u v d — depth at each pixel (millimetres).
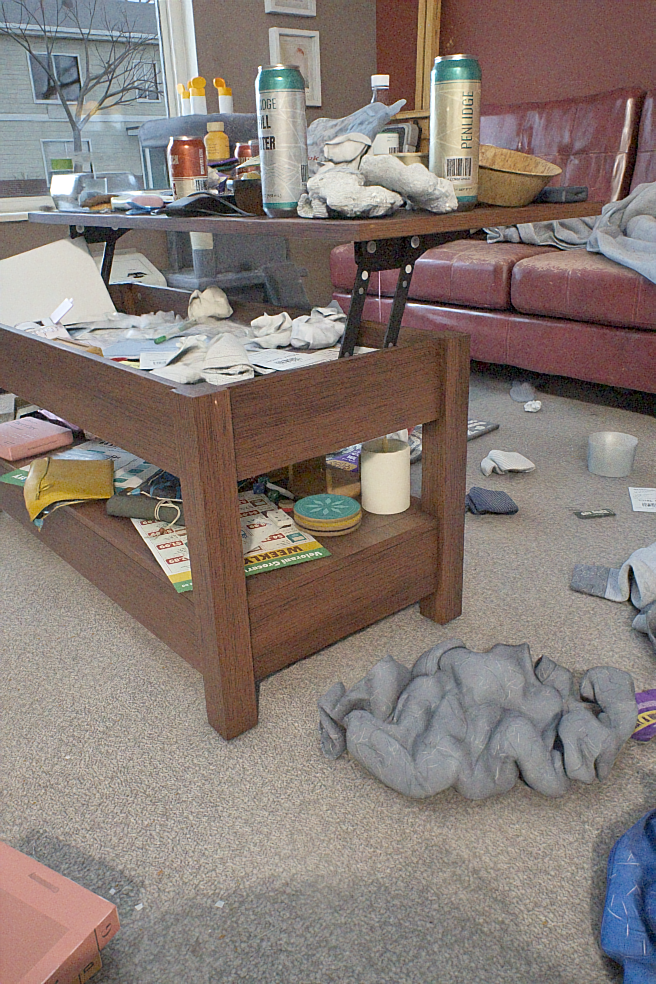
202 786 943
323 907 782
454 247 2478
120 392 1001
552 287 2139
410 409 1077
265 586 1003
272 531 1149
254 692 1014
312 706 1076
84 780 959
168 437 931
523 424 2206
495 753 875
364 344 1235
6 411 2528
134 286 1778
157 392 921
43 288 1645
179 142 1357
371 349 1196
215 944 748
